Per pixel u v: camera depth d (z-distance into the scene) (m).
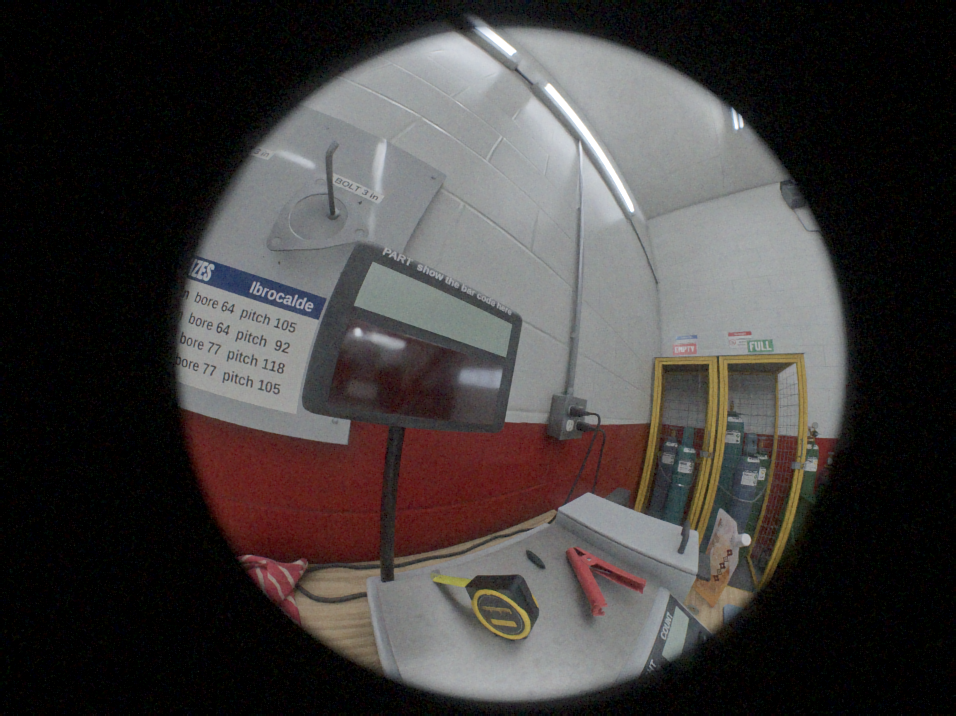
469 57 0.275
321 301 0.173
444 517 0.287
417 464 0.267
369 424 0.226
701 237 1.579
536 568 0.178
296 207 0.132
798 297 0.745
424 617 0.089
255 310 0.119
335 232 0.174
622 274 0.962
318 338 0.066
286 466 0.146
